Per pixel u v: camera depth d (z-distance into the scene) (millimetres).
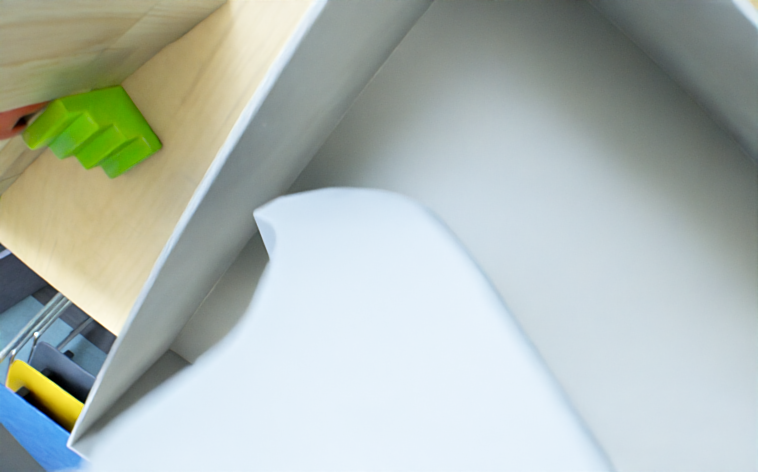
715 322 165
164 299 138
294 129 114
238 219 143
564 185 154
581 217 158
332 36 82
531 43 134
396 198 54
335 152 168
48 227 236
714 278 157
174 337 242
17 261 1166
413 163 163
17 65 105
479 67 141
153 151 182
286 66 74
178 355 260
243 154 93
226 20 154
